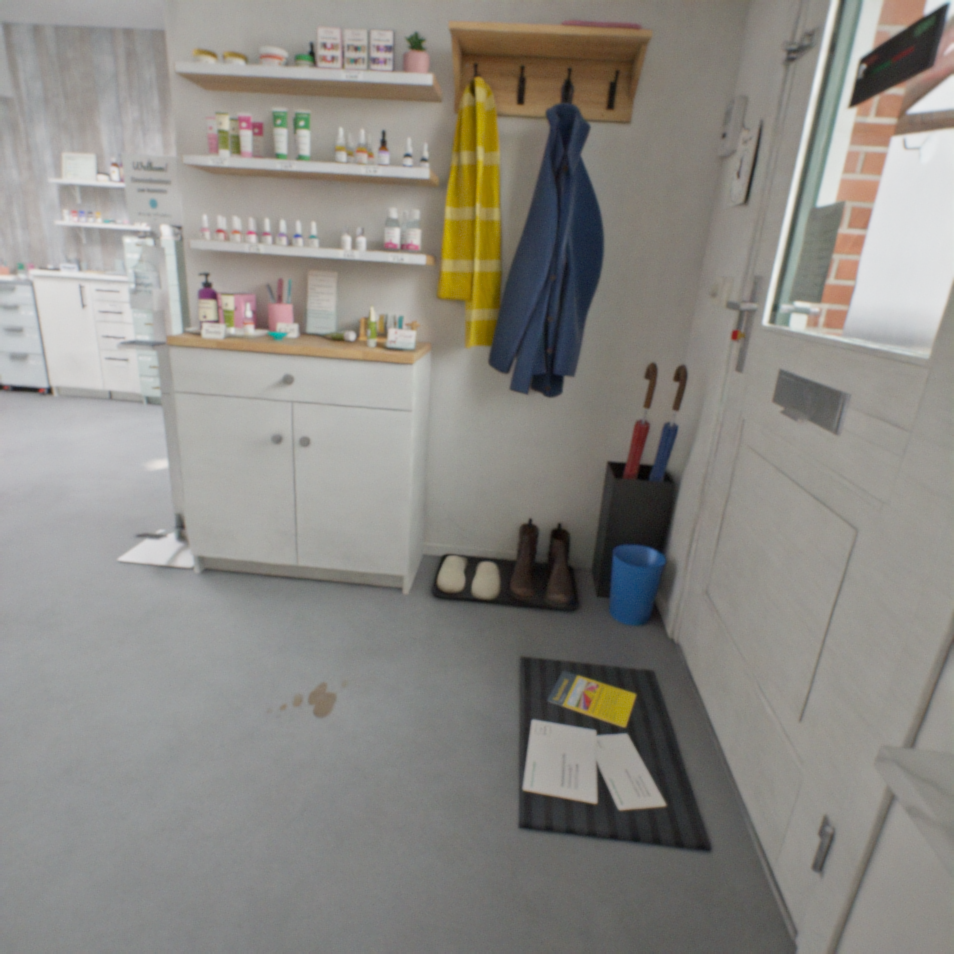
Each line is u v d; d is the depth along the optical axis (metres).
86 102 4.318
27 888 1.085
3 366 4.539
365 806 1.296
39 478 2.971
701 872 1.201
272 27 1.915
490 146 1.937
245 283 2.180
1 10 3.983
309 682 1.665
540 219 1.870
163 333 2.134
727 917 1.118
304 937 1.037
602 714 1.604
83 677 1.625
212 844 1.190
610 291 2.084
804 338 1.263
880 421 0.974
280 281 2.138
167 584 2.105
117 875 1.119
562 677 1.741
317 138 2.007
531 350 1.999
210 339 1.878
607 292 2.086
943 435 0.829
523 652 1.862
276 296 2.185
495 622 2.012
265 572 2.215
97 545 2.346
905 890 0.819
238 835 1.212
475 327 2.133
